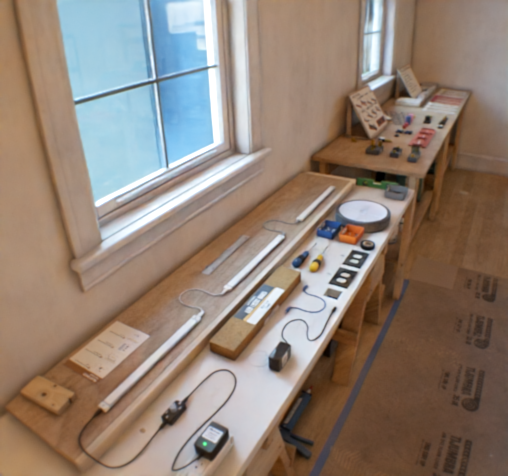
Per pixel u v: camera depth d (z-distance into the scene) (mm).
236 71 1755
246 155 1892
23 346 1082
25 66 923
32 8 883
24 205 1008
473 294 2680
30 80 938
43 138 1006
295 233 1752
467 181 4321
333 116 2722
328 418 1926
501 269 2910
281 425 1840
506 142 4276
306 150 2458
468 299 2639
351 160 2418
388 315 2545
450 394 2000
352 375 2149
